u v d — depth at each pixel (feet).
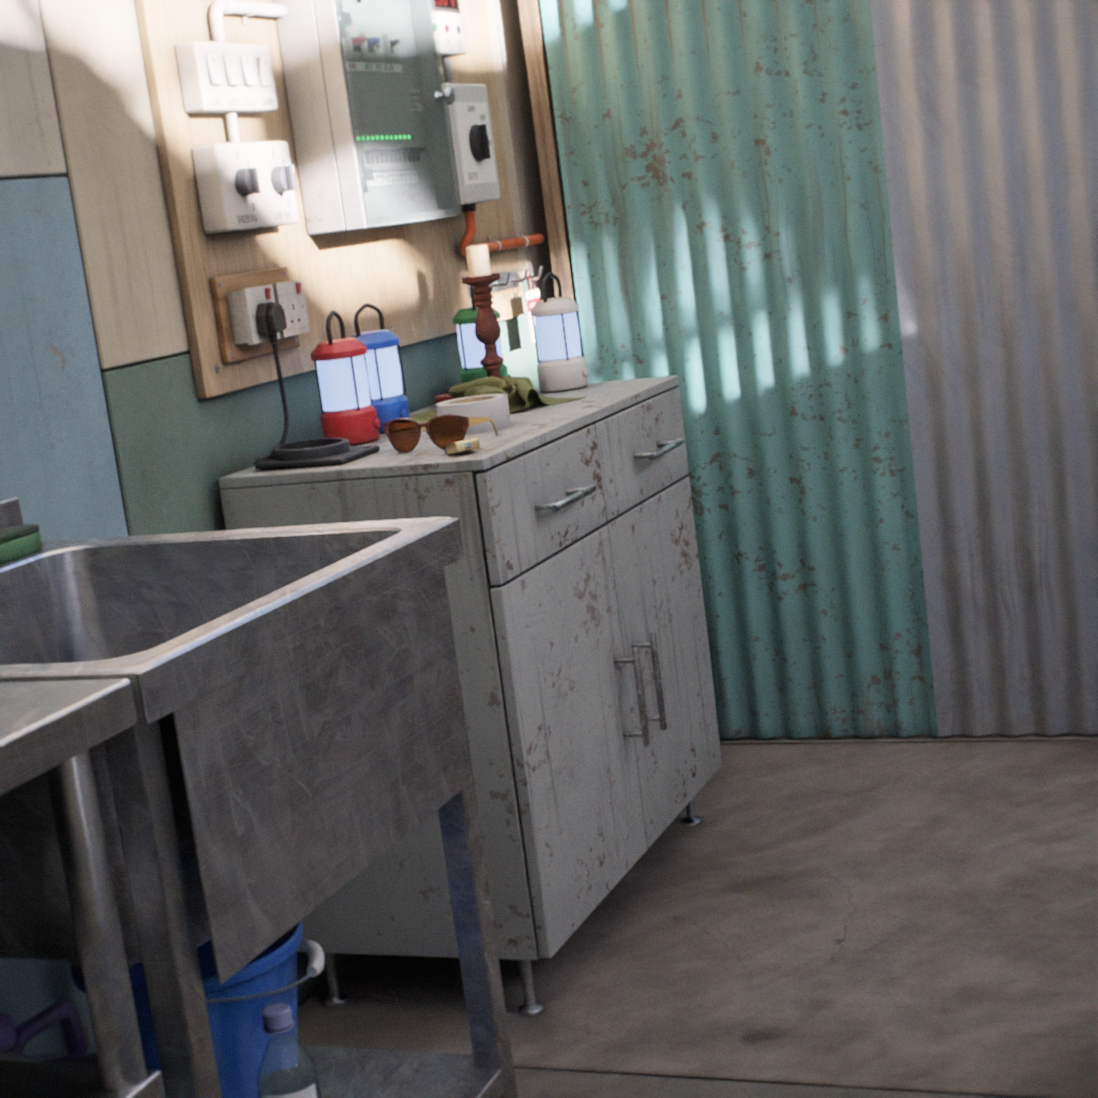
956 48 12.024
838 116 12.392
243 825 5.672
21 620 7.389
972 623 12.792
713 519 13.316
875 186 12.437
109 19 8.829
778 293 12.803
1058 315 12.145
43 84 8.343
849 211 12.491
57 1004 6.387
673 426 11.414
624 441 10.602
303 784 6.011
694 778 11.451
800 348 12.827
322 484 9.160
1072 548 12.427
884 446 12.763
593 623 10.019
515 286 12.960
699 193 12.838
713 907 10.564
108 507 8.632
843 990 9.283
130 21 8.986
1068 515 12.394
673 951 10.026
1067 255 12.090
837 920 10.156
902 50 12.183
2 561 7.416
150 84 9.076
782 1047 8.761
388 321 11.193
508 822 9.182
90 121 8.651
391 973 10.219
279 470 9.355
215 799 5.538
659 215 13.014
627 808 10.355
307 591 6.059
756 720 13.508
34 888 5.674
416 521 7.154
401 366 10.477
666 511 11.214
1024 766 12.273
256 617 5.763
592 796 9.882
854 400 12.800
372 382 10.346
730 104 12.628
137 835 5.355
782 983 9.454
